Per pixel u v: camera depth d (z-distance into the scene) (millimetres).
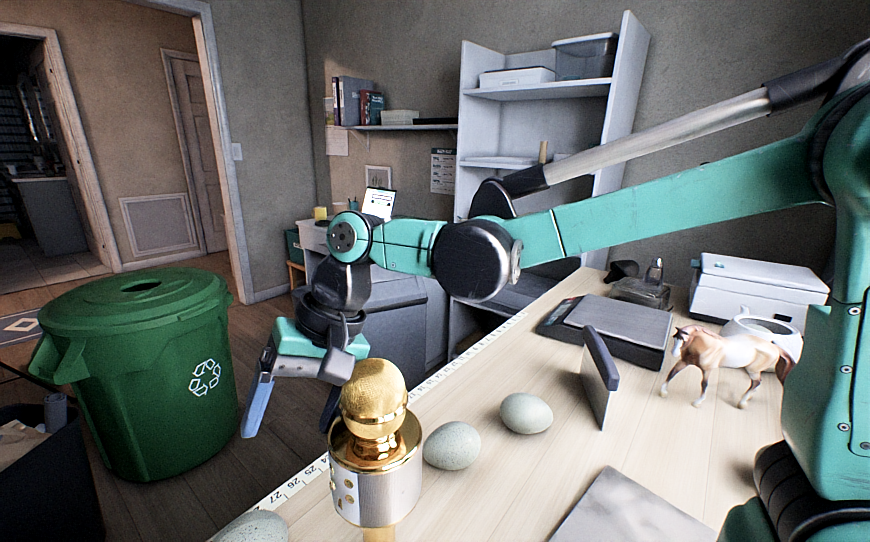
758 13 1328
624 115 1492
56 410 1062
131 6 3329
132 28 3367
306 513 432
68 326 1188
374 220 286
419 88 2318
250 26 2570
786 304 823
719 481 486
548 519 431
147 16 3427
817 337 190
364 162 2801
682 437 556
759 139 1406
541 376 694
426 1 2135
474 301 240
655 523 416
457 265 237
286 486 464
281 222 3100
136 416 1343
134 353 1249
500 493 461
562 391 653
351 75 2659
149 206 3772
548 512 439
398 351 1698
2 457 989
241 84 2611
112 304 1274
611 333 752
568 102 1774
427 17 2157
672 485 478
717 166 190
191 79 3802
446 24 2092
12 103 5197
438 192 2426
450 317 2106
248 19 2551
